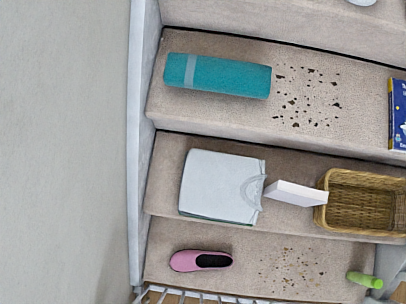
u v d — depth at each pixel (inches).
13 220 13.51
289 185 30.98
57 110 16.62
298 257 44.35
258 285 43.62
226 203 36.13
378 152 31.91
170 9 30.69
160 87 32.27
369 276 38.27
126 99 29.58
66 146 18.46
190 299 50.57
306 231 37.39
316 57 33.10
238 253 44.48
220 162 36.88
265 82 29.16
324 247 44.64
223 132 37.13
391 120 31.19
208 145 39.26
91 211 24.32
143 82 29.97
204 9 30.01
